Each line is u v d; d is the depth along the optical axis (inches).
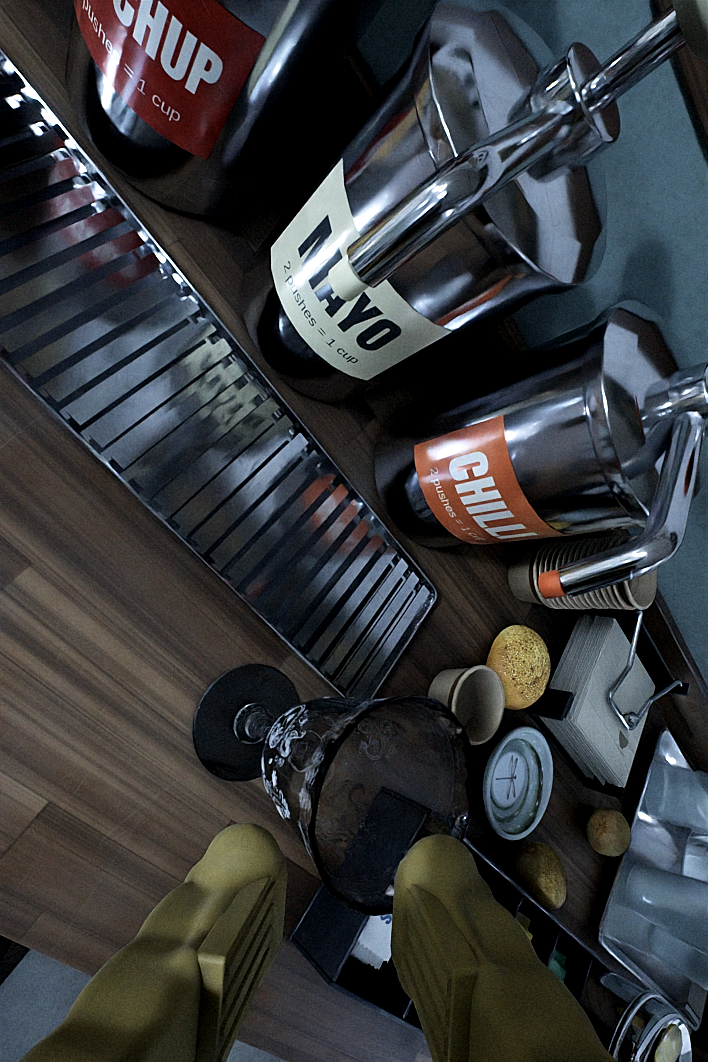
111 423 9.92
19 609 9.08
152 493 10.69
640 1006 16.61
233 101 8.77
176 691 10.72
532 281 8.05
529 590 17.41
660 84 9.69
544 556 16.99
